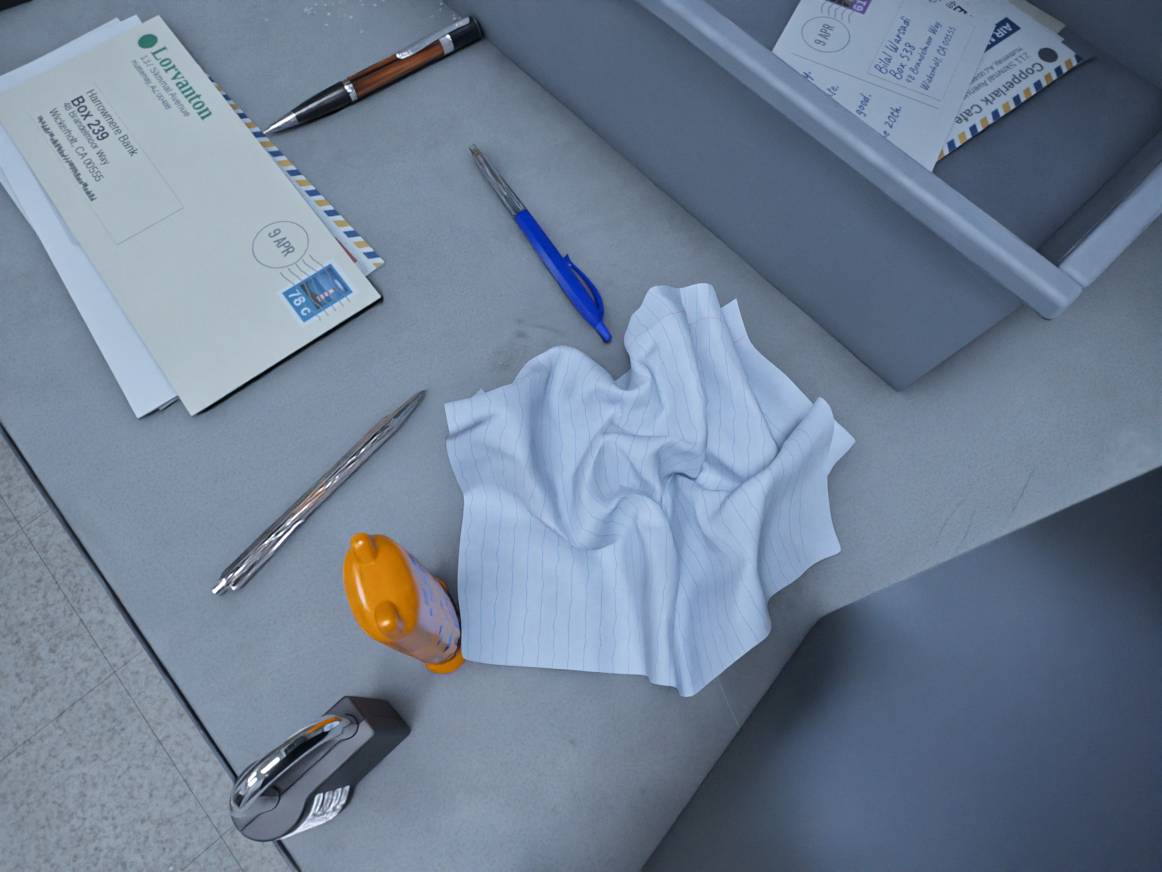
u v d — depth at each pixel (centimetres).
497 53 44.7
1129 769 8.8
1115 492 14.6
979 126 41.8
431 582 26.9
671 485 34.7
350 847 30.0
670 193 40.7
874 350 36.0
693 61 31.2
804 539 33.5
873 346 35.8
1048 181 41.1
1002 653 14.1
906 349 33.9
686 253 39.8
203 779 112.7
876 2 44.9
